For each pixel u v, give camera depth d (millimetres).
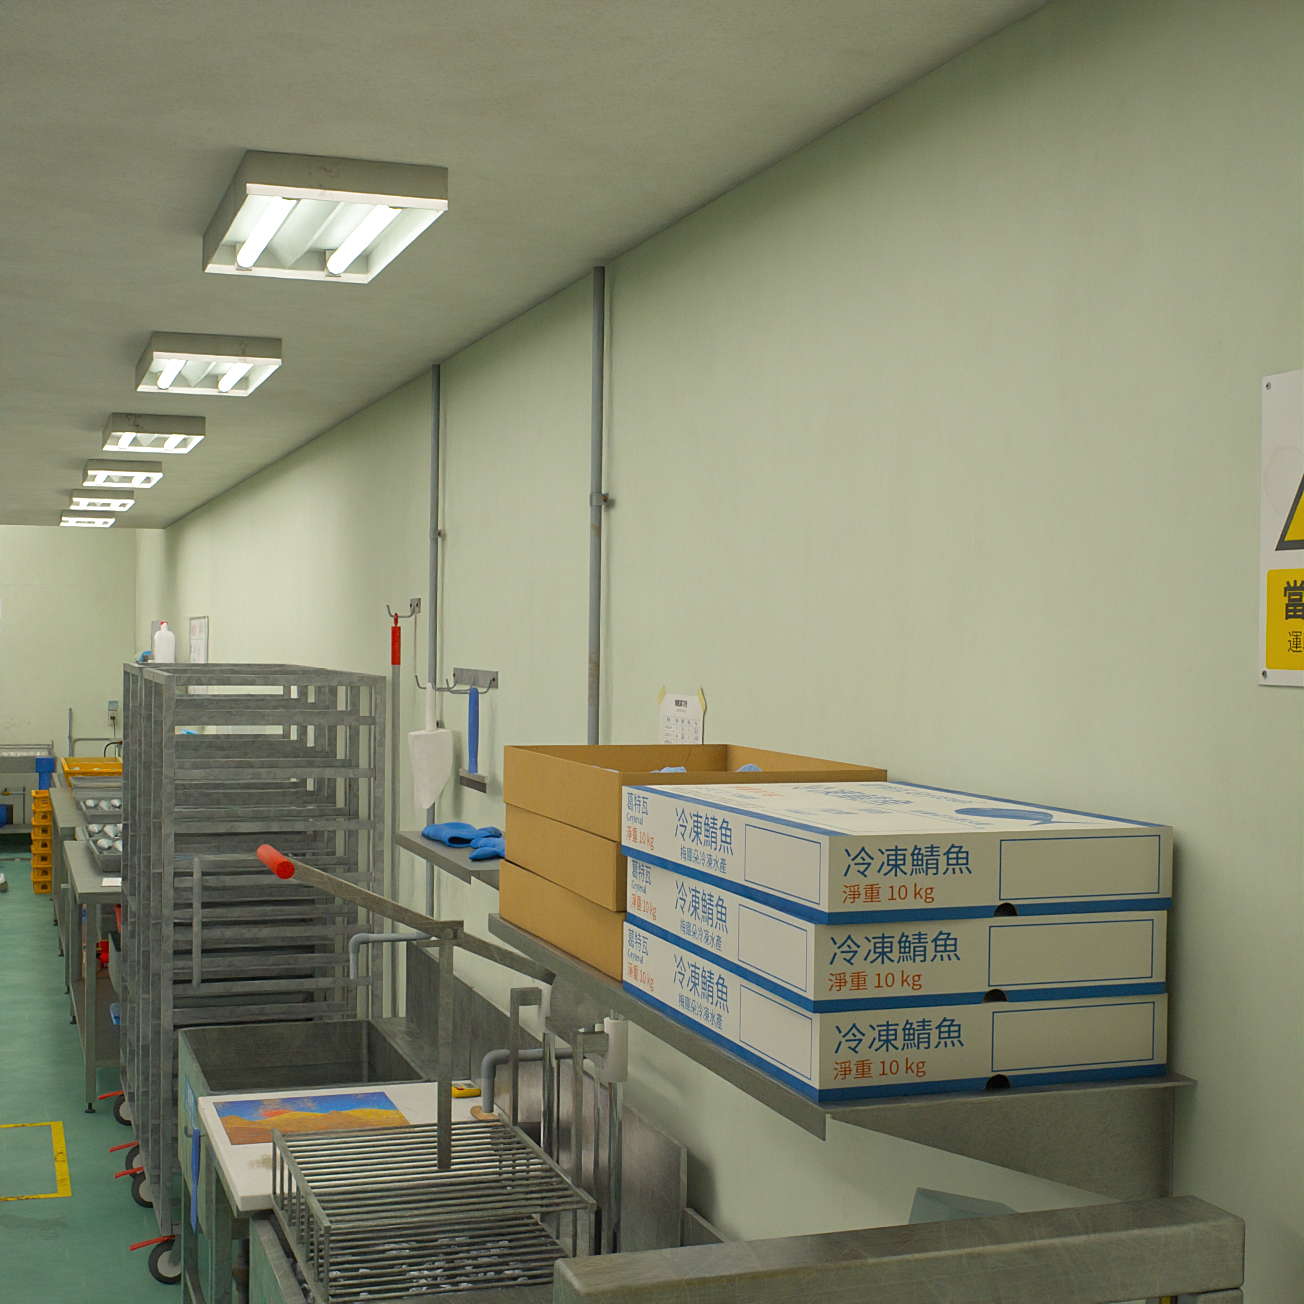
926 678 2341
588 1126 3450
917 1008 1733
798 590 2720
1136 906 1811
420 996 4831
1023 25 2128
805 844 1745
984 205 2212
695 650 3120
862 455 2521
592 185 2965
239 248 3364
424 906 5085
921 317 2362
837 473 2596
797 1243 1522
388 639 5589
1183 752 1830
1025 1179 2102
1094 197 1987
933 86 2335
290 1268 3129
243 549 8975
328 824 5416
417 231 3049
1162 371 1868
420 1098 4130
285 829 5376
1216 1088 1773
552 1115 3468
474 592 4579
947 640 2290
